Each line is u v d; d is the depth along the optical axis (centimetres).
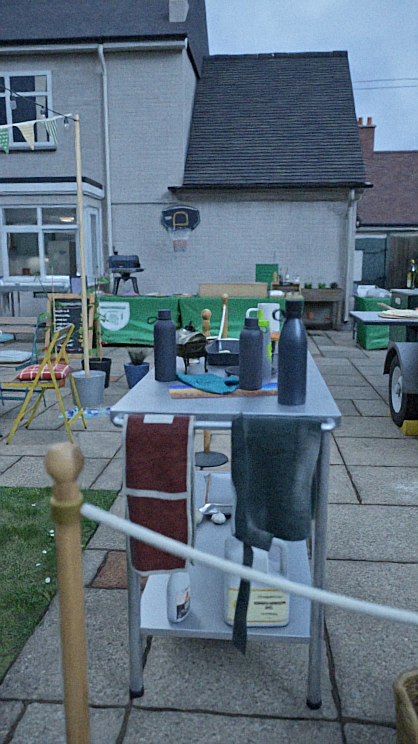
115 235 1111.0
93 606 215.2
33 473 351.0
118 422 144.6
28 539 266.8
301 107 1173.6
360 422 461.1
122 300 856.5
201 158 1097.1
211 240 1096.7
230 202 1081.1
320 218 1072.1
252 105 1188.5
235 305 843.3
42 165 1097.2
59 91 1070.4
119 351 830.8
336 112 1154.9
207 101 1207.8
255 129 1138.8
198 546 213.7
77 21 1092.2
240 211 1082.4
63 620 96.7
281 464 139.7
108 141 1072.5
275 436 139.4
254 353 170.1
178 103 1055.9
